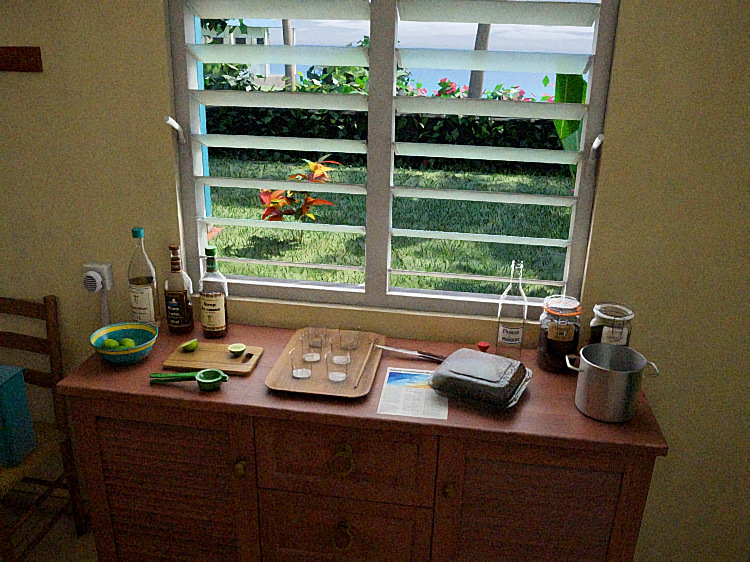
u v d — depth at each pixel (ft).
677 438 6.460
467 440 5.093
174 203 6.399
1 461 6.526
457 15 5.682
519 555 5.424
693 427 6.393
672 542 6.888
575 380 5.702
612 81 5.427
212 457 5.536
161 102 6.068
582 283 6.158
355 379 5.619
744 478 6.502
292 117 31.907
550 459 5.042
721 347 6.071
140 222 6.525
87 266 6.642
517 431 4.935
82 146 6.338
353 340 6.342
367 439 5.257
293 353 6.043
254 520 5.694
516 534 5.344
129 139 6.241
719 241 5.741
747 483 6.517
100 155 6.342
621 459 4.951
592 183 5.835
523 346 6.367
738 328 5.984
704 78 5.308
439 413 5.152
